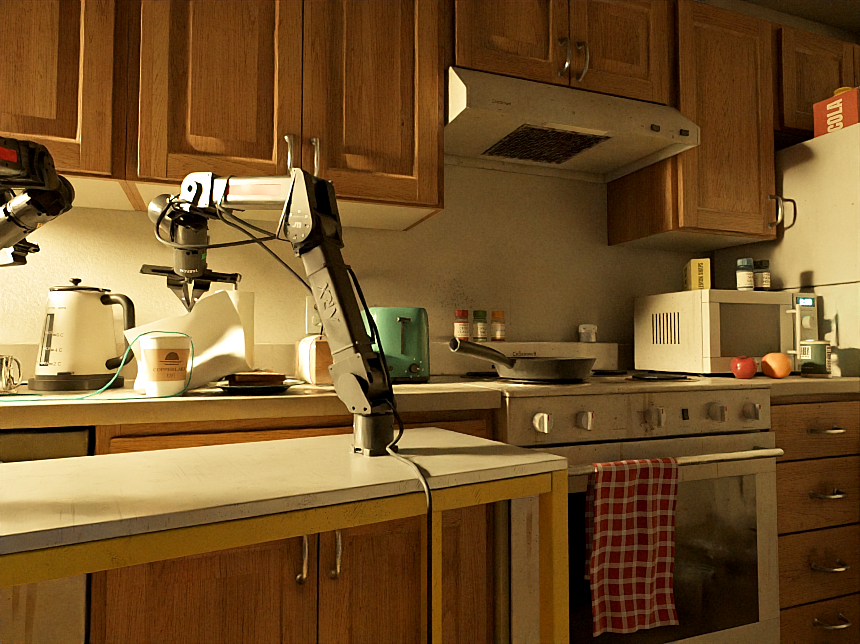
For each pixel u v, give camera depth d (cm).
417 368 141.0
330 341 88.0
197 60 131.0
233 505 58.6
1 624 91.4
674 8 184.0
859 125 172.3
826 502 156.9
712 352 165.9
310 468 75.4
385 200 147.1
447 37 155.4
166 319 112.9
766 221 191.6
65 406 93.3
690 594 149.4
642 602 121.2
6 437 92.4
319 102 140.3
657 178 186.1
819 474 156.4
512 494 77.3
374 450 83.9
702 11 185.5
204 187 99.9
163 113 127.9
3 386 108.4
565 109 152.7
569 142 168.1
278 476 70.8
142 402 97.3
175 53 130.0
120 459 81.3
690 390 136.7
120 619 96.7
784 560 150.5
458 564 118.8
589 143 177.0
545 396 123.4
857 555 160.3
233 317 116.9
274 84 137.1
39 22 120.3
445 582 117.8
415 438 99.7
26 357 143.6
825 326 181.0
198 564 101.9
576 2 168.3
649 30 177.9
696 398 137.9
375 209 153.6
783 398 155.6
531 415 121.9
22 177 88.5
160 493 62.7
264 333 166.0
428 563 66.4
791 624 150.5
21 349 143.3
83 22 123.2
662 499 124.1
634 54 175.2
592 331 196.9
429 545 66.5
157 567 99.7
